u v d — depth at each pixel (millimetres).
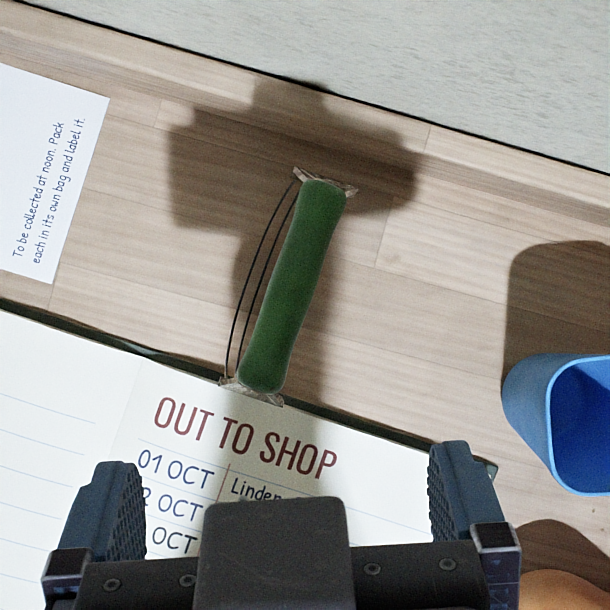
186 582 207
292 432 475
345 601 171
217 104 450
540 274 501
